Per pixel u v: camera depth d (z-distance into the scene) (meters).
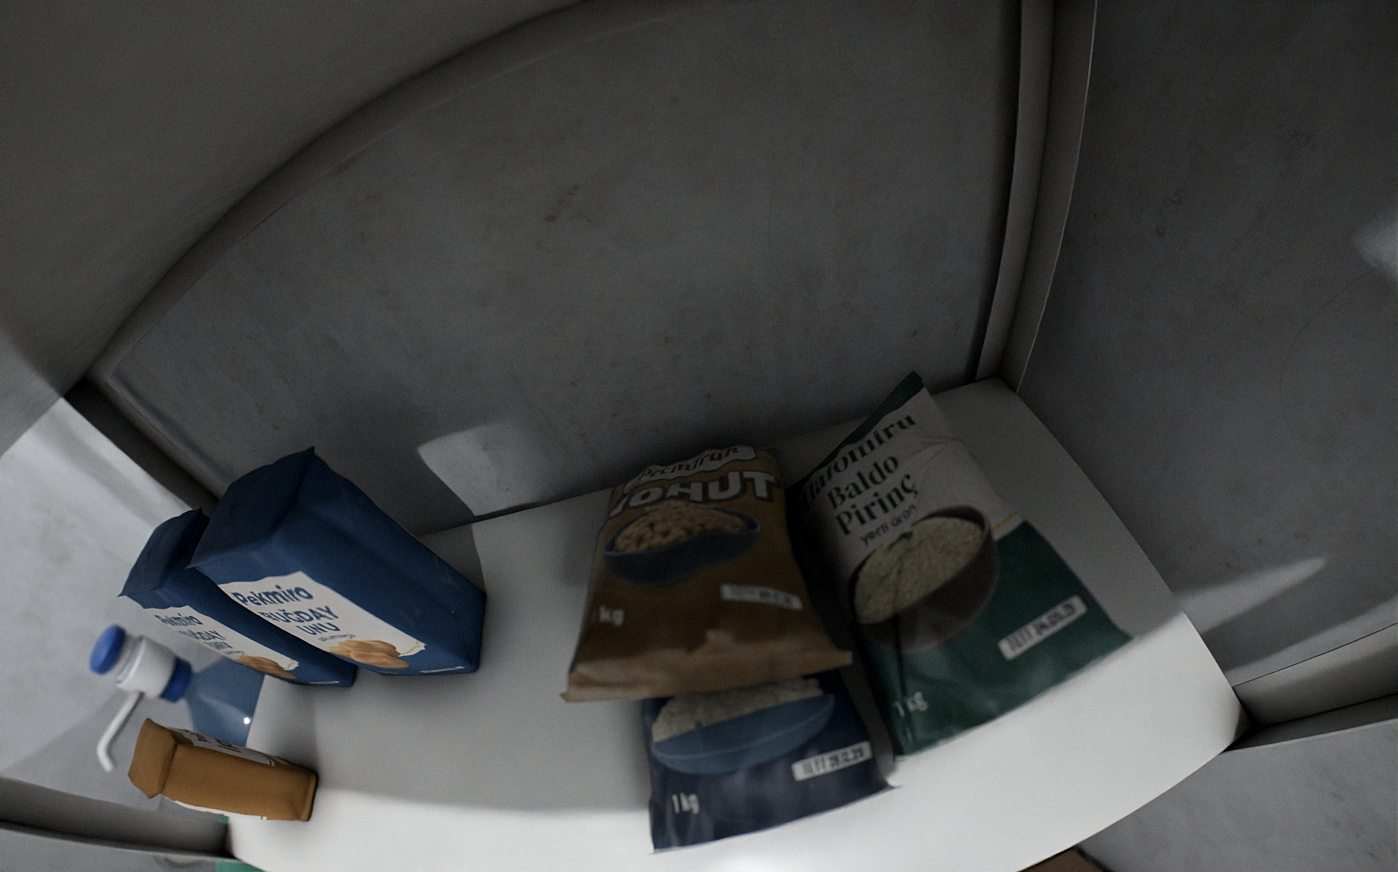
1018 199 0.239
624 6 0.153
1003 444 0.312
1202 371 0.167
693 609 0.196
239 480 0.226
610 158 0.232
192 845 0.186
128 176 0.060
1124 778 0.129
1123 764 0.134
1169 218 0.160
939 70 0.192
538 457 0.406
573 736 0.261
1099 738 0.151
